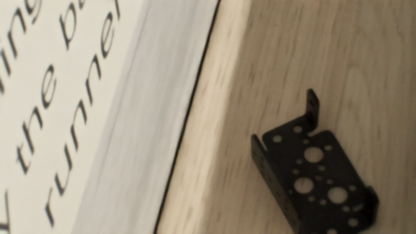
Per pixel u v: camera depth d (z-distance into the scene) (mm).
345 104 542
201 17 543
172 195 524
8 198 297
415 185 522
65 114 335
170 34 480
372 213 504
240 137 536
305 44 557
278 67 552
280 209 519
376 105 541
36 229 327
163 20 461
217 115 542
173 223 518
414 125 535
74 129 347
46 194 331
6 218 299
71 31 325
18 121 294
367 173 525
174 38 490
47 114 317
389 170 526
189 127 540
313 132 536
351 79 548
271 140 532
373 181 523
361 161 528
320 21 563
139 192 477
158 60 466
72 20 324
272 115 541
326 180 524
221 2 571
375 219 508
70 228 364
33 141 309
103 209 420
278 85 548
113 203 434
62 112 331
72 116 343
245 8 568
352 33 559
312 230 512
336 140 531
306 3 568
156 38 455
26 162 307
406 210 516
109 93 381
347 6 566
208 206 521
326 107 541
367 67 550
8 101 283
